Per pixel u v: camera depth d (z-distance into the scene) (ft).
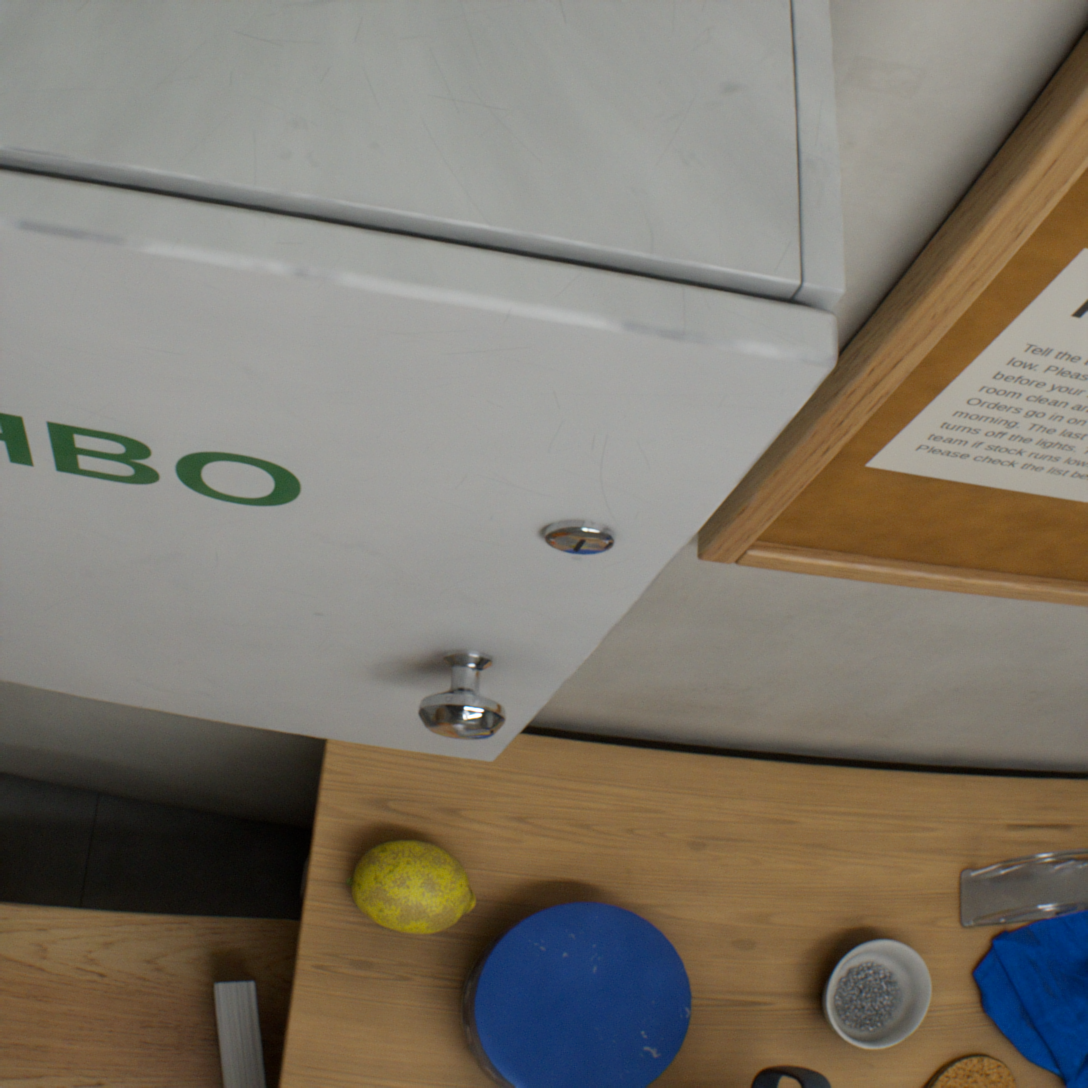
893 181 1.757
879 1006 3.677
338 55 1.227
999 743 3.963
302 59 1.220
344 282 1.136
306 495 1.507
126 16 1.219
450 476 1.424
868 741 4.005
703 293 1.169
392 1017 3.584
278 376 1.282
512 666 1.946
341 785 3.876
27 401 1.392
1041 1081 3.629
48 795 6.022
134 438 1.435
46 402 1.388
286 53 1.221
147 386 1.331
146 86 1.187
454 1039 3.574
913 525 2.521
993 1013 3.695
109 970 4.370
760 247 1.194
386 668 2.019
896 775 4.077
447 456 1.385
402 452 1.389
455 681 1.900
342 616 1.838
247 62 1.211
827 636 3.224
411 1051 3.544
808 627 3.181
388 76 1.224
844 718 3.807
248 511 1.565
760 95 1.271
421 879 3.557
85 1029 4.258
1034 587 2.675
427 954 3.681
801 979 3.750
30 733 5.157
